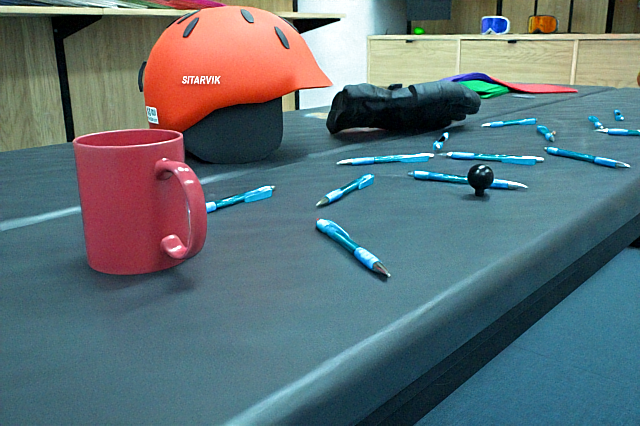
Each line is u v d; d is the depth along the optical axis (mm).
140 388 308
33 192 695
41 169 814
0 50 2079
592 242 605
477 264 467
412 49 3409
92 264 462
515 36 2996
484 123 1172
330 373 325
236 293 420
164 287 431
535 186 697
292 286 430
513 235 532
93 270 463
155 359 336
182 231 472
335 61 3431
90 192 441
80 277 450
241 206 630
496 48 3080
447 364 430
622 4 3022
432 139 1006
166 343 353
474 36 3140
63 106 2272
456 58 3234
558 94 1678
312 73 842
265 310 394
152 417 285
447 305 408
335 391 322
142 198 440
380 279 441
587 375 1137
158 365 330
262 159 862
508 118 1234
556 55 2889
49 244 522
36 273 459
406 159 827
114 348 348
